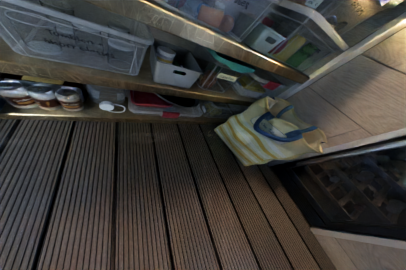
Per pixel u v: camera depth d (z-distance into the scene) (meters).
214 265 0.440
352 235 0.561
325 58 0.604
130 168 0.533
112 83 0.424
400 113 0.470
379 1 0.390
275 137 0.532
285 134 0.525
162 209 0.504
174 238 0.444
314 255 0.605
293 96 0.762
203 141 0.794
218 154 0.773
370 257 0.521
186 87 0.542
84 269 0.333
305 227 0.684
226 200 0.608
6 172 0.389
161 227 0.449
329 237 0.623
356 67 0.560
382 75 0.504
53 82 0.472
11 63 0.311
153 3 0.280
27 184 0.390
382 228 0.497
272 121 0.547
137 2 0.260
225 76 0.542
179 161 0.641
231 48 0.399
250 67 0.540
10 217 0.340
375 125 0.516
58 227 0.362
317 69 0.630
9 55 0.319
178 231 0.462
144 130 0.677
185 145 0.721
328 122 0.632
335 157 0.571
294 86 0.710
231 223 0.549
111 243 0.381
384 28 0.470
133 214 0.442
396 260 0.472
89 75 0.383
